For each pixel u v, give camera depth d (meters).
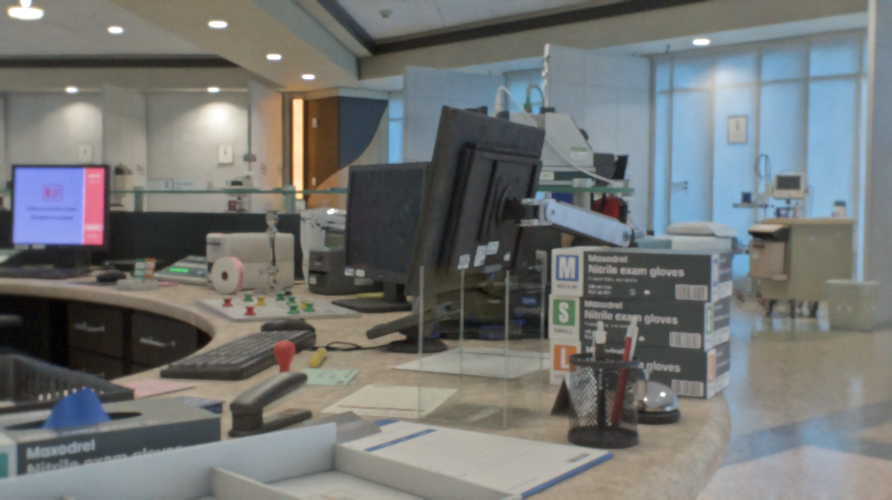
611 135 12.295
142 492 0.919
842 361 6.949
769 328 8.740
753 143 11.686
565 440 1.229
